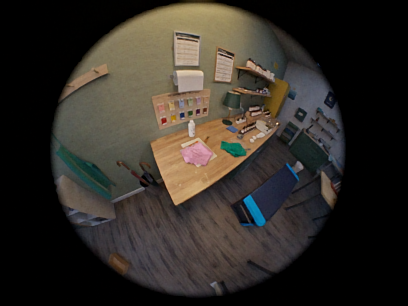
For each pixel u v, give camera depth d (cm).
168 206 118.4
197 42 42.1
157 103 65.2
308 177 137.8
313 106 113.1
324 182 46.7
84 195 49.8
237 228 95.2
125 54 26.8
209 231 95.0
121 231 75.4
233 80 89.9
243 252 67.2
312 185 118.3
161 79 54.5
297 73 108.7
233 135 97.5
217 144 86.1
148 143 87.1
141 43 26.9
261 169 167.5
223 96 100.9
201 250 75.2
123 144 69.3
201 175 63.1
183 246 78.5
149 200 121.2
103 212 68.4
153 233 86.4
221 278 41.1
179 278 41.5
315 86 80.2
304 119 156.0
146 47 30.9
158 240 80.3
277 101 138.3
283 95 119.7
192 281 39.0
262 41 53.7
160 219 102.9
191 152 73.2
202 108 95.4
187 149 75.0
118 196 104.4
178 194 52.9
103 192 60.0
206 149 74.5
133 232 80.3
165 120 79.0
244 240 80.5
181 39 36.0
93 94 29.4
